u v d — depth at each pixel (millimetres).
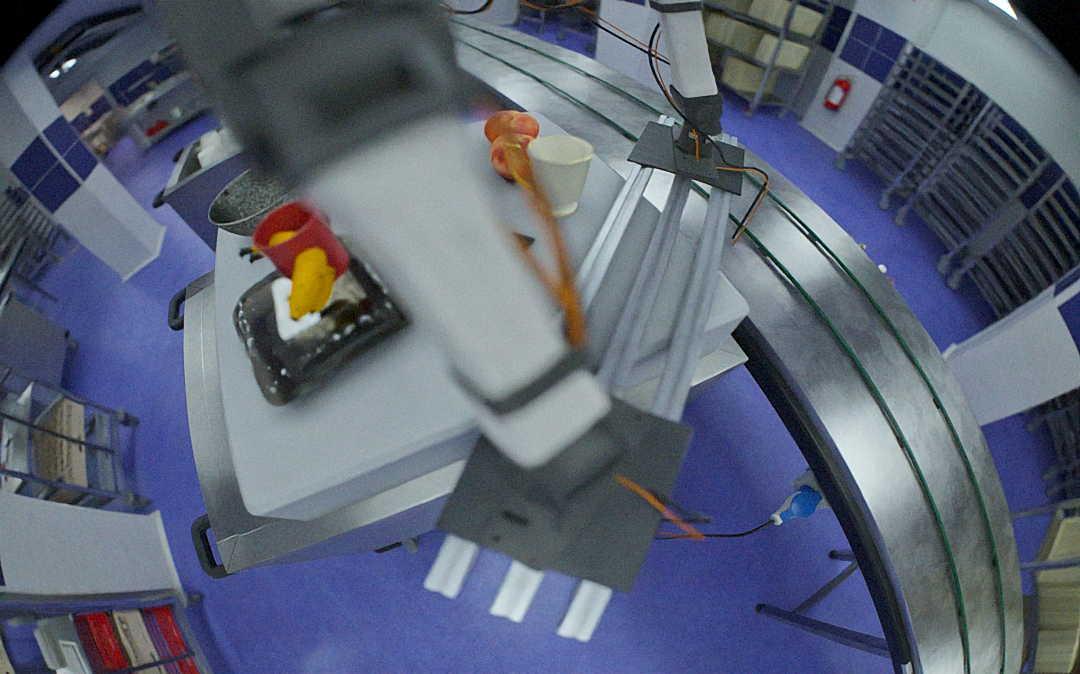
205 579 1244
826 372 626
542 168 439
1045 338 782
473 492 366
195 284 691
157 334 1709
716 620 1233
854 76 1612
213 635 1143
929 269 1926
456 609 1266
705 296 453
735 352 616
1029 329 874
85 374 1626
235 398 438
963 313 1795
